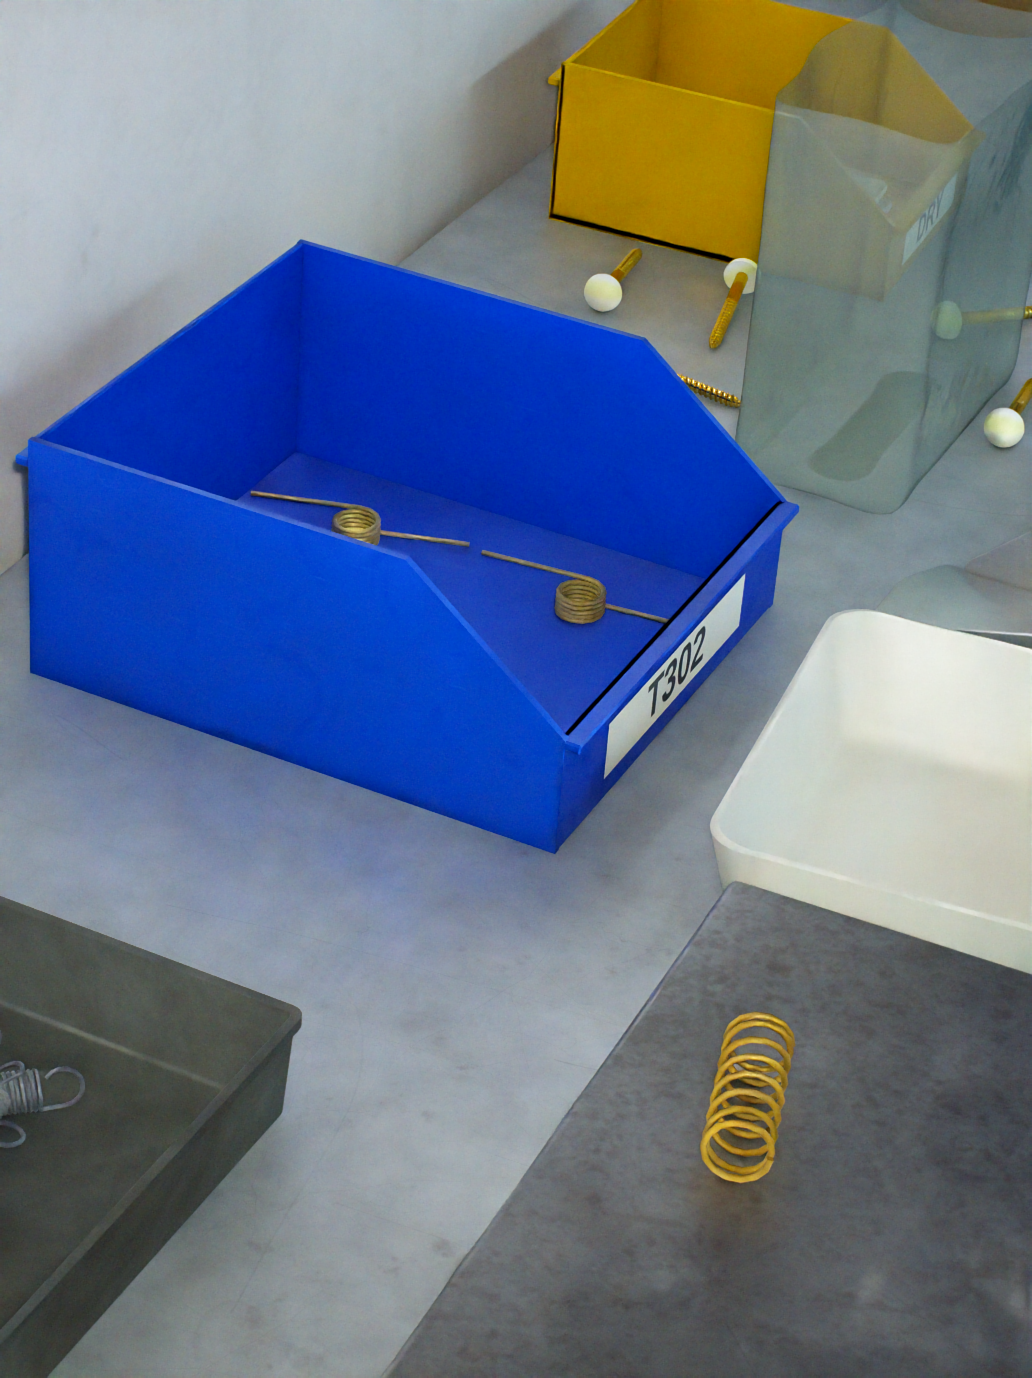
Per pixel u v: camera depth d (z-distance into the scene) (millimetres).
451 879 1204
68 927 1100
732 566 1302
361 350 1403
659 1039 958
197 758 1255
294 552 1210
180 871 1197
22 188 1303
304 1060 1115
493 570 1373
